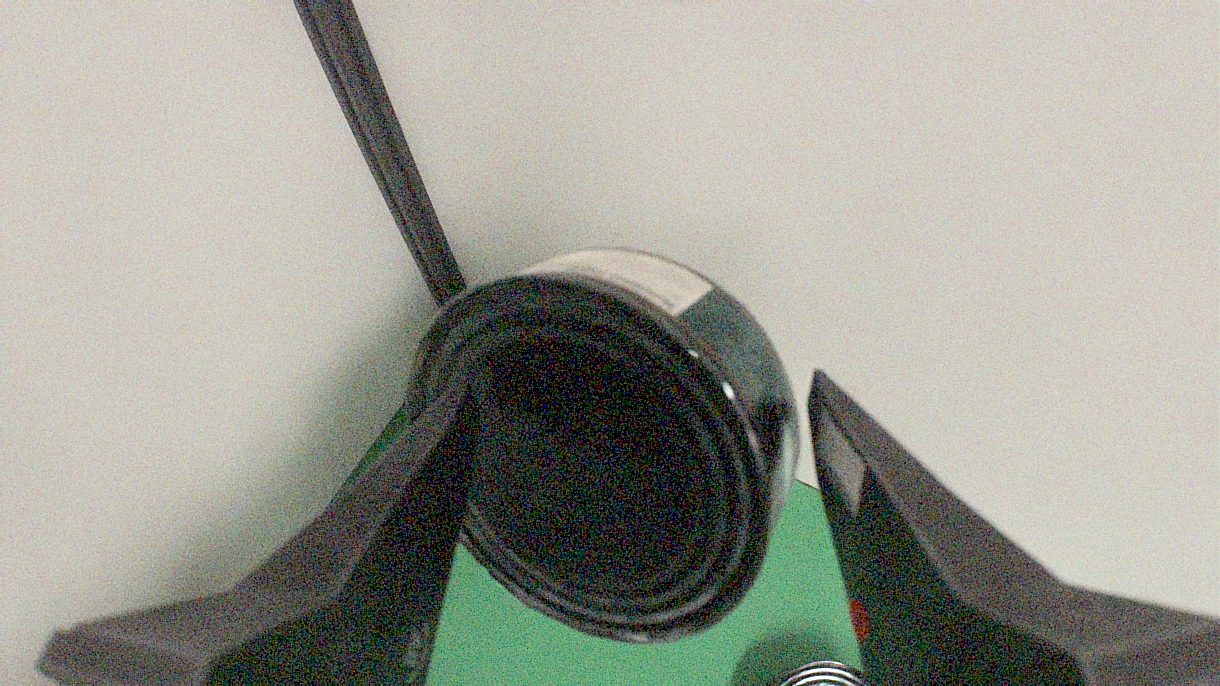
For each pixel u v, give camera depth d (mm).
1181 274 143
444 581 106
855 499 94
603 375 109
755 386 105
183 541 300
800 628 357
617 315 102
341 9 241
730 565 110
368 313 382
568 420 117
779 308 273
